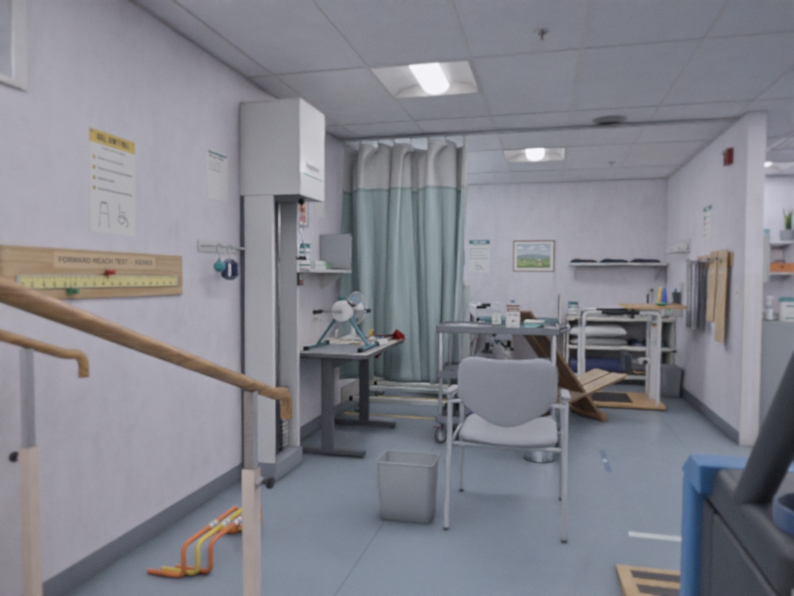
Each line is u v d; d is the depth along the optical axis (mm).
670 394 6244
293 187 3513
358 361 5360
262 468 3632
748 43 3079
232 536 2844
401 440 4542
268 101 3535
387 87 3839
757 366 4379
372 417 5284
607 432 4799
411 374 5140
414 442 4488
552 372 2830
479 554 2671
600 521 3038
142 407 2756
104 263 2486
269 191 3552
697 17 2779
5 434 2052
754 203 4347
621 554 2674
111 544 2561
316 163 3748
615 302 7446
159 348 1314
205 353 3264
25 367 1950
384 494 3038
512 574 2491
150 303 2803
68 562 2333
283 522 3011
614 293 7445
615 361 6969
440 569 2532
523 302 7726
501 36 3014
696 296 5779
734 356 4588
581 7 2684
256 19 2828
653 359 5867
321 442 4150
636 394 6150
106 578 2438
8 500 2066
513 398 2870
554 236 7599
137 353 2717
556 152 6035
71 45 2312
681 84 3741
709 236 5337
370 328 5224
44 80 2190
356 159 5284
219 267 3222
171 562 2580
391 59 3340
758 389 4383
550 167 6586
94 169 2439
